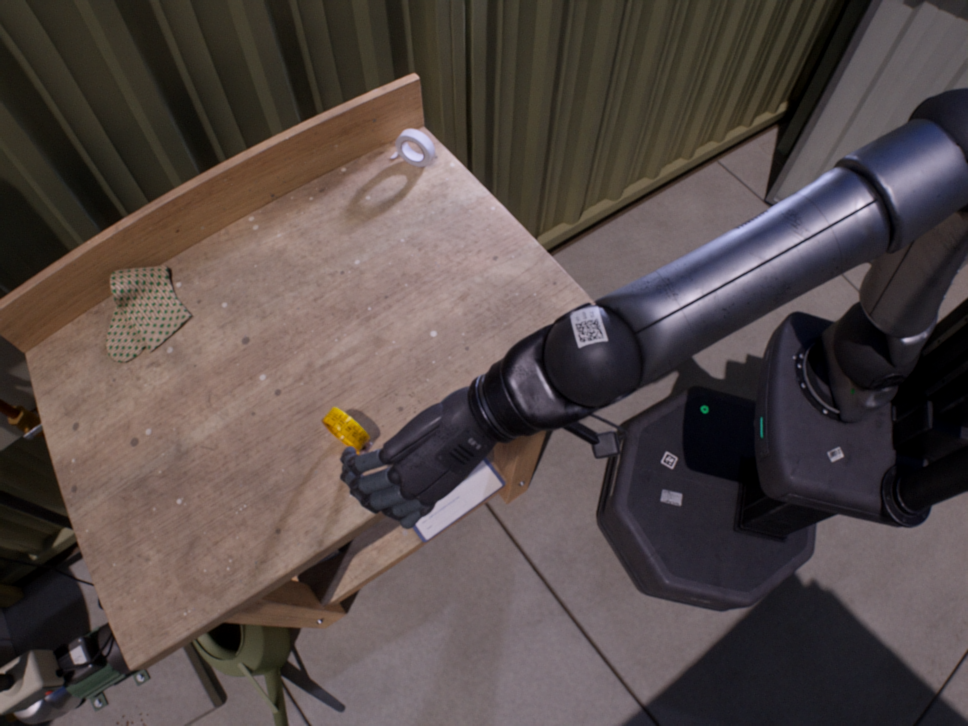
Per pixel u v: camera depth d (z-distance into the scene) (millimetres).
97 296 739
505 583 1389
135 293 732
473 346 726
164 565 586
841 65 1424
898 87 1376
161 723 1127
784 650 1299
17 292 641
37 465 1089
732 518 1220
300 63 838
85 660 1011
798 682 1257
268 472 644
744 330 1744
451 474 468
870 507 669
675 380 1660
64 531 1311
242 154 750
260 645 1127
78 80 617
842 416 703
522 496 1495
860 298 574
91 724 1107
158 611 561
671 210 1969
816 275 370
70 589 1315
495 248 799
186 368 704
